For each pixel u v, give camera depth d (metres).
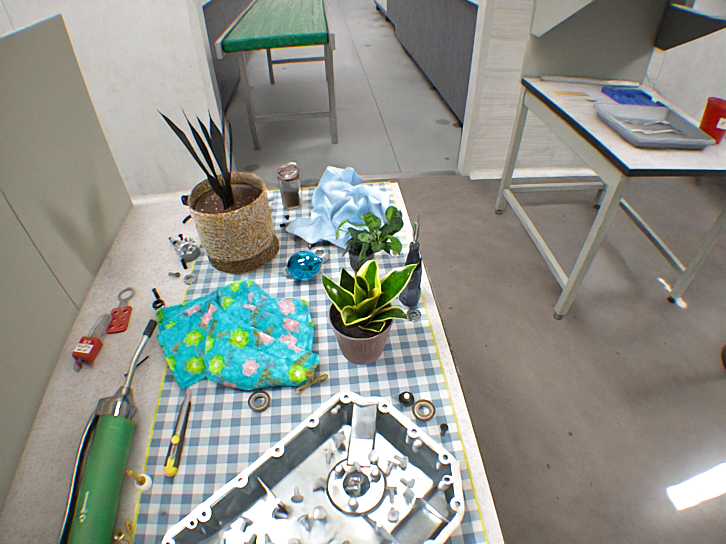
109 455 0.466
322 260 0.736
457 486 0.448
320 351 0.651
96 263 0.788
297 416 0.568
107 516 0.418
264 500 0.475
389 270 0.788
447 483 0.452
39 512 0.439
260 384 0.589
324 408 0.527
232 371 0.588
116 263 0.813
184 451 0.524
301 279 0.744
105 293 0.748
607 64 1.672
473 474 0.503
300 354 0.615
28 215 0.578
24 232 0.567
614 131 1.298
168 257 0.824
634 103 1.473
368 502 0.468
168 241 0.864
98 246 0.800
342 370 0.625
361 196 0.925
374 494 0.475
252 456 0.522
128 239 0.872
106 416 0.502
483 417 1.337
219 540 0.435
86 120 0.759
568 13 1.271
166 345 0.633
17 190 0.551
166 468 0.495
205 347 0.634
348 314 0.548
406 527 0.435
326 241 0.854
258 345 0.608
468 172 2.472
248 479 0.460
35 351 0.570
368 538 0.443
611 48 1.618
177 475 0.498
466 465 0.511
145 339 0.627
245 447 0.532
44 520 0.433
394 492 0.484
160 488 0.483
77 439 0.525
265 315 0.647
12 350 0.516
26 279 0.566
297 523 0.455
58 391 0.583
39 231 0.606
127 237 0.878
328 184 0.850
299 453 0.508
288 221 0.882
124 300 0.728
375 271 0.576
